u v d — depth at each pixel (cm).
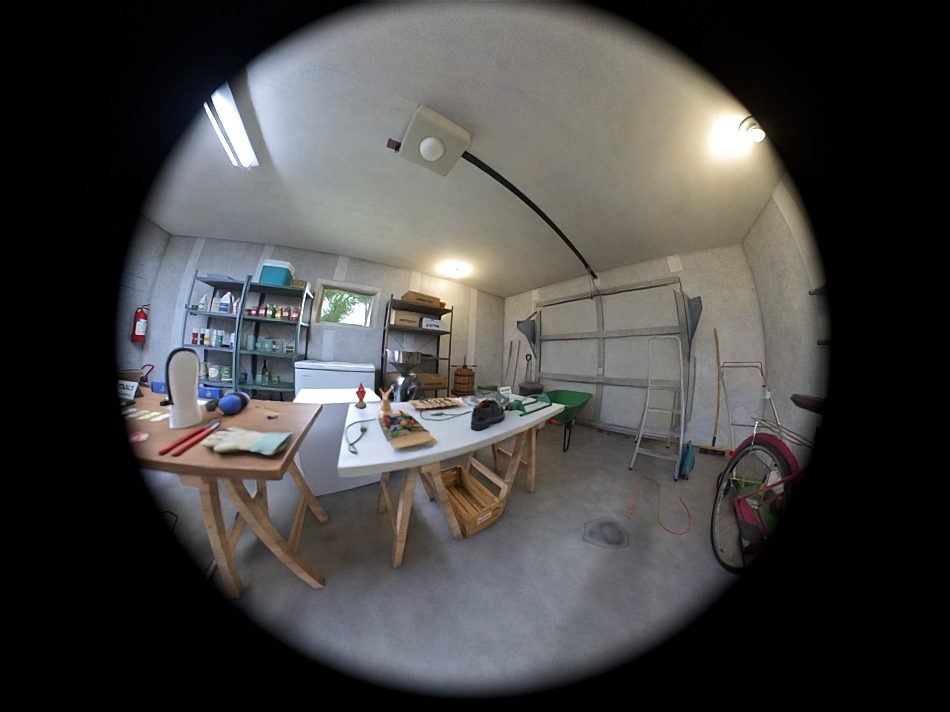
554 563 38.4
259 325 122.7
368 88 26.7
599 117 36.1
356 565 30.8
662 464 83.3
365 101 32.8
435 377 234.6
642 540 33.4
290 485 57.9
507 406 86.3
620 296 185.9
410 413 79.8
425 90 34.0
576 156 65.1
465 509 80.5
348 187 89.8
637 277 164.5
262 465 18.1
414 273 262.9
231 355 96.3
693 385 98.3
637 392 158.1
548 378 278.6
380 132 53.4
